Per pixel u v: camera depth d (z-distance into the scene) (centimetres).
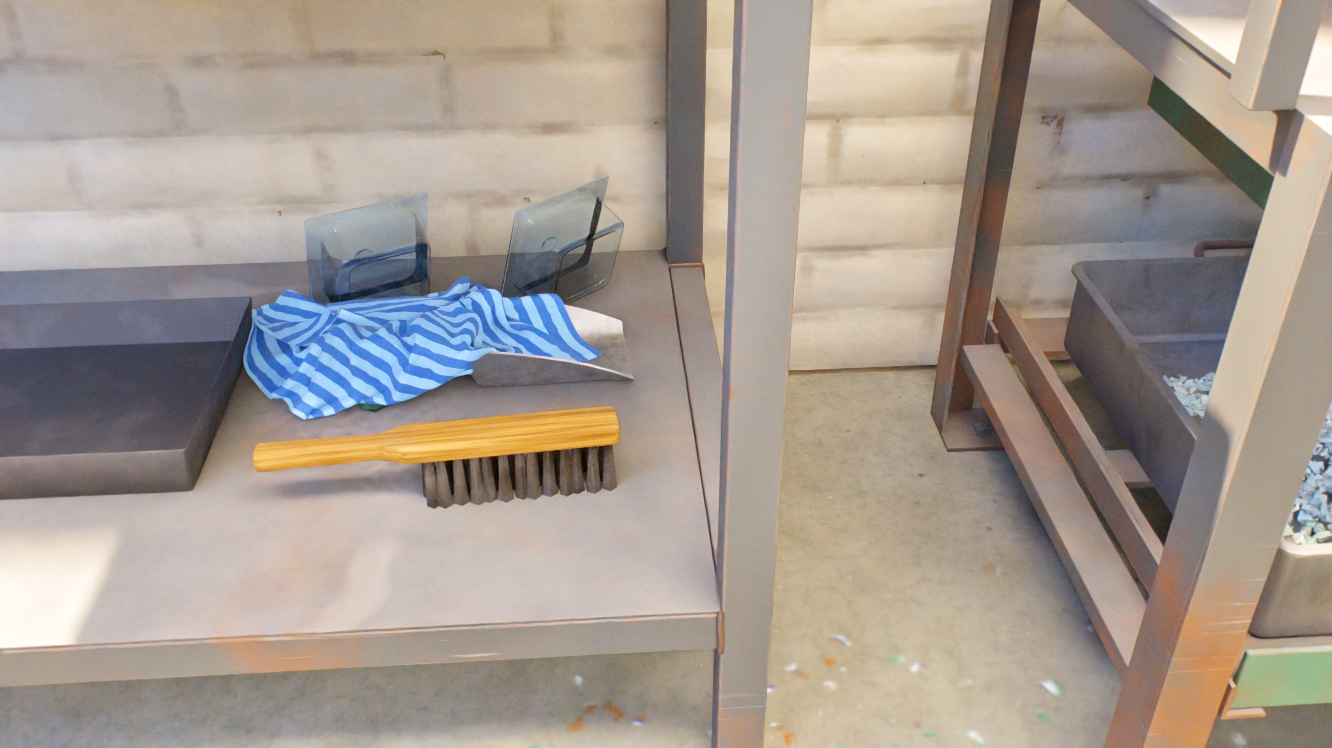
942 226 147.2
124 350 123.0
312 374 116.0
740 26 68.4
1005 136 129.2
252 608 93.1
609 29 130.5
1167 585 88.5
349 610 92.9
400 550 98.6
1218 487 80.7
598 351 123.2
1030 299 153.8
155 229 139.3
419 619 92.1
